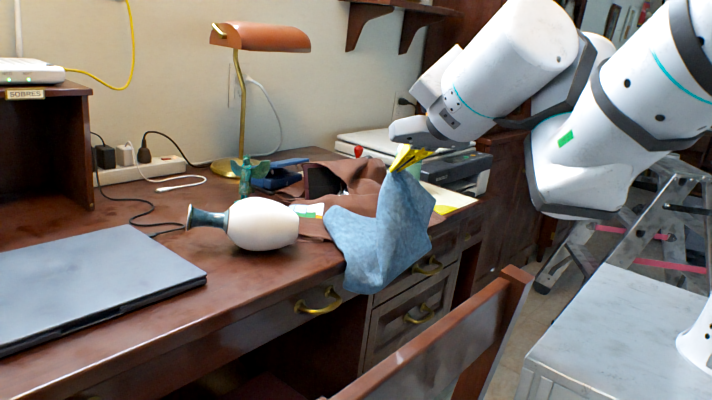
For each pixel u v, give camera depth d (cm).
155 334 61.7
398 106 195.9
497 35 55.0
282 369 124.7
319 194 110.4
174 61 118.9
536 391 65.1
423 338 47.4
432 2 190.7
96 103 107.9
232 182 118.7
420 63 200.0
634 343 71.0
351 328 106.8
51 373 53.4
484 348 60.5
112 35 106.2
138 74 113.1
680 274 238.7
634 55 42.6
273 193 113.5
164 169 116.6
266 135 148.4
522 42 53.0
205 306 68.7
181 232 89.8
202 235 89.6
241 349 76.6
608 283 88.7
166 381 66.8
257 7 132.4
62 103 91.7
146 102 116.6
